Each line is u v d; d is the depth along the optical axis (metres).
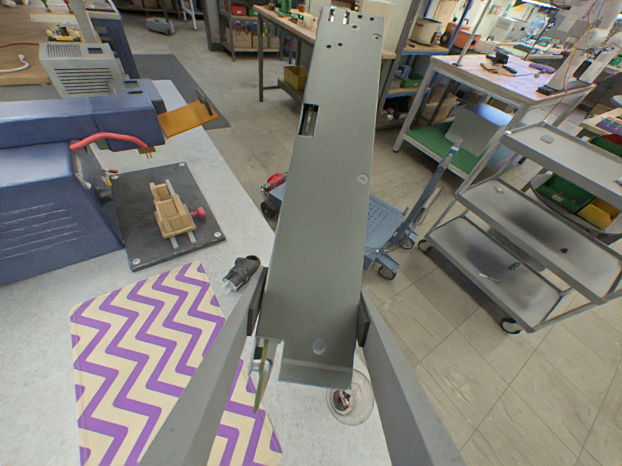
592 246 1.270
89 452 0.285
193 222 0.495
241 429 0.319
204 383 0.052
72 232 0.387
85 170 0.400
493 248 1.661
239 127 2.475
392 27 1.862
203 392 0.050
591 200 1.542
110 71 0.758
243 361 0.370
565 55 4.533
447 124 2.758
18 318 0.364
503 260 1.601
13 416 0.297
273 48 3.962
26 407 0.303
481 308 1.512
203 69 3.322
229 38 3.643
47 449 0.283
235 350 0.069
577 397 1.251
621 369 1.390
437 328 1.380
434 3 2.521
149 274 0.439
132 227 0.484
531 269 1.573
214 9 3.529
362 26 0.141
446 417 1.104
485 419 1.123
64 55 0.701
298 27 1.989
